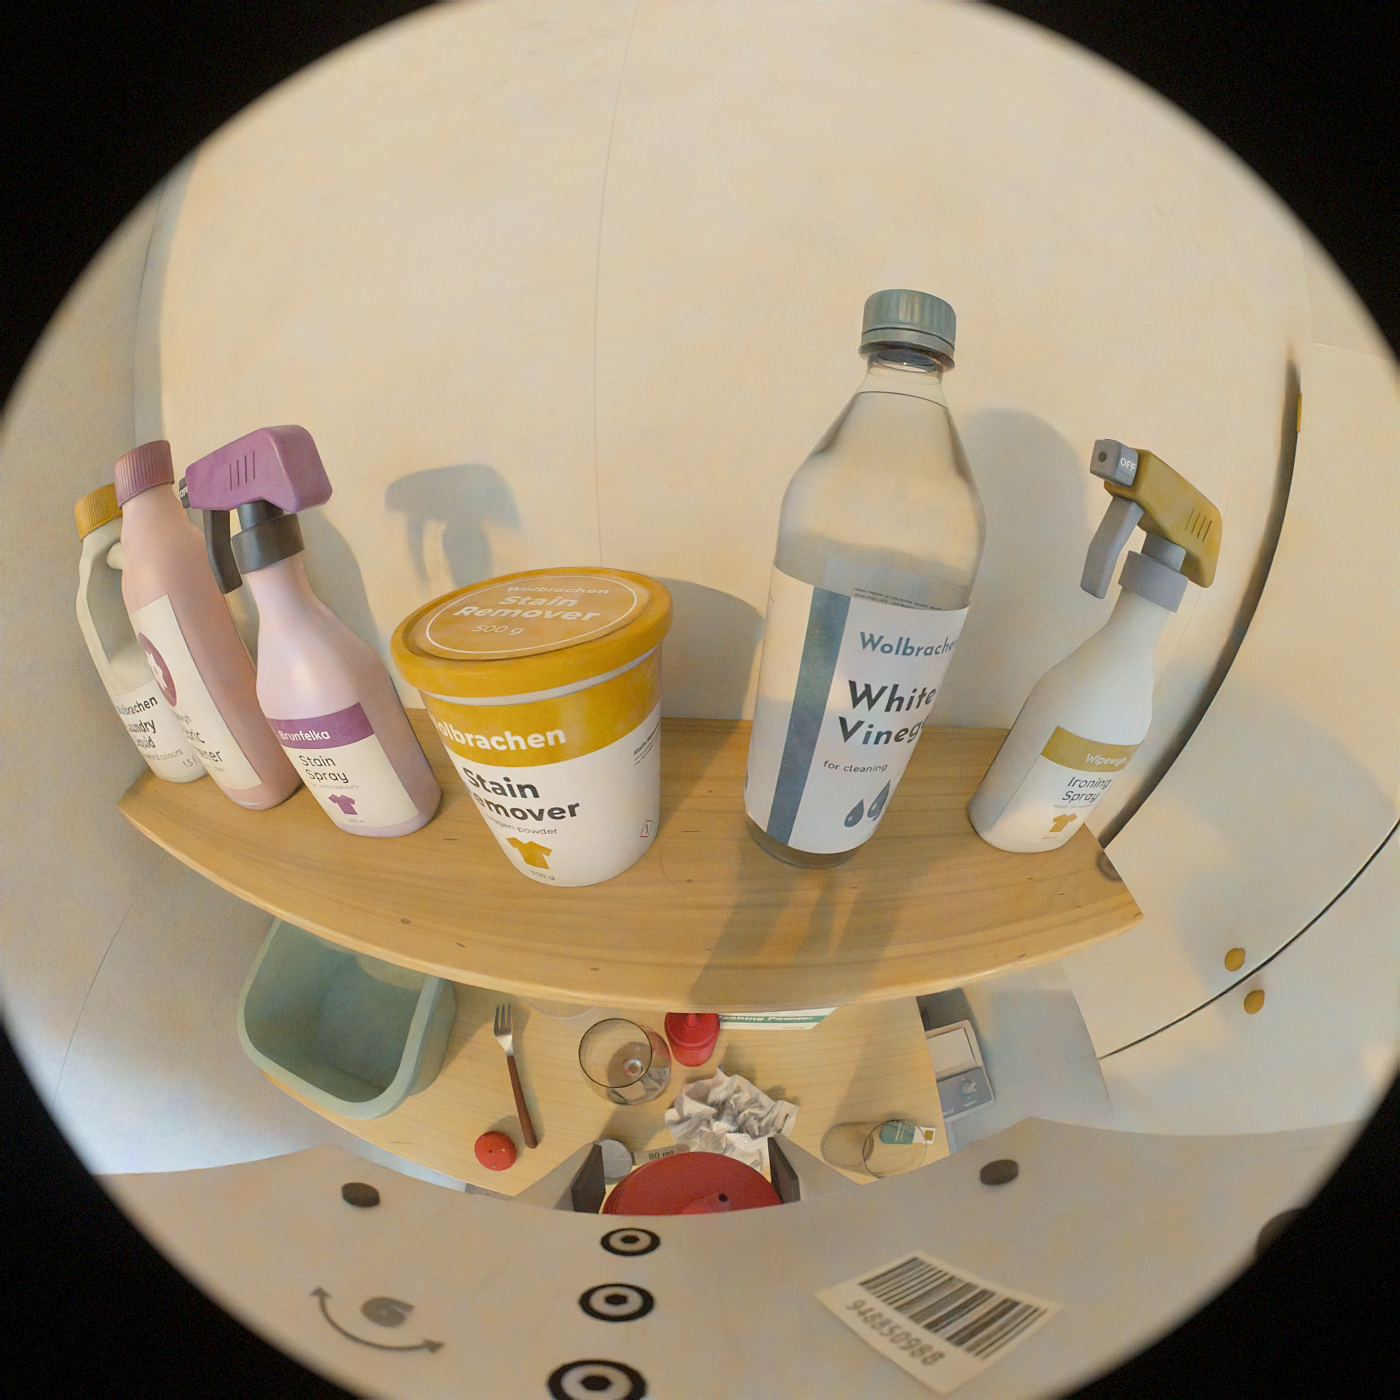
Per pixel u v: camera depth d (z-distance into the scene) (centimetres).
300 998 30.6
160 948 14.4
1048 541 21.5
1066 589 23.4
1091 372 13.7
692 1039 29.1
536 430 18.5
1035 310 12.2
